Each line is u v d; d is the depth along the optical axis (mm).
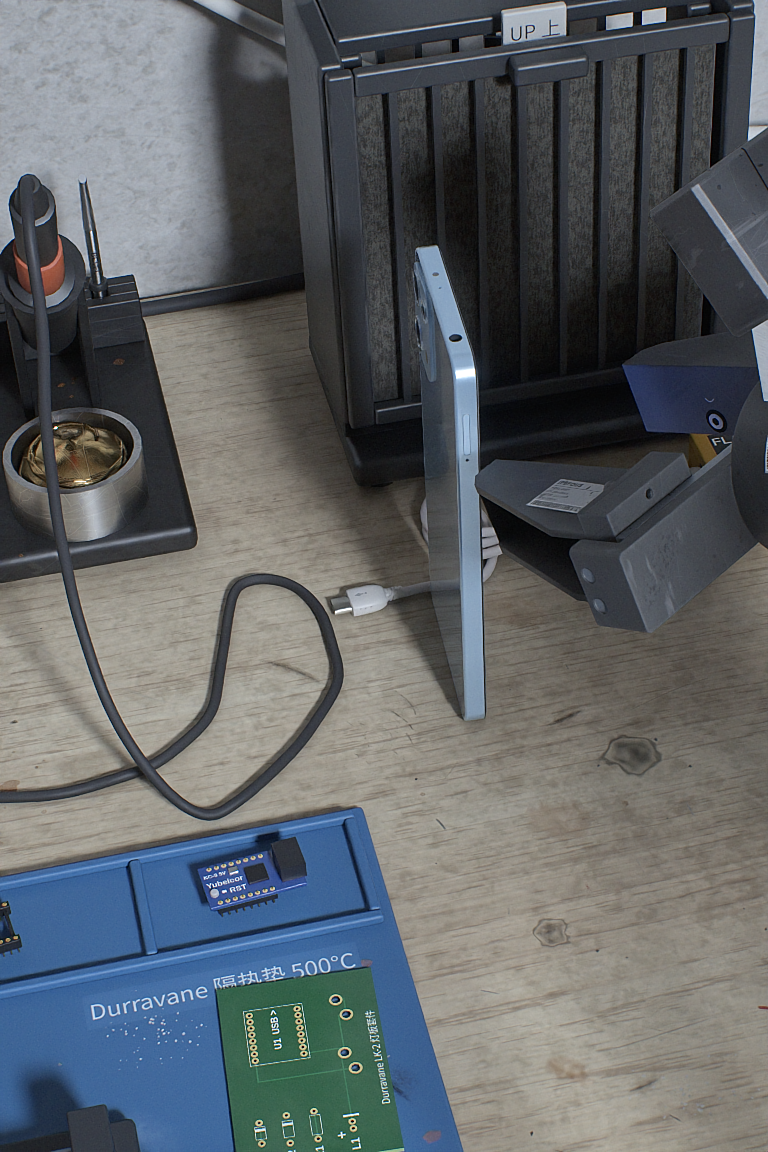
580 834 794
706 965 749
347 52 844
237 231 1052
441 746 828
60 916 773
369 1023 732
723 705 837
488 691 848
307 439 963
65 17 965
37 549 894
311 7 859
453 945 760
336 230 866
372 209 873
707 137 885
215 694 847
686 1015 735
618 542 645
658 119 874
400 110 847
